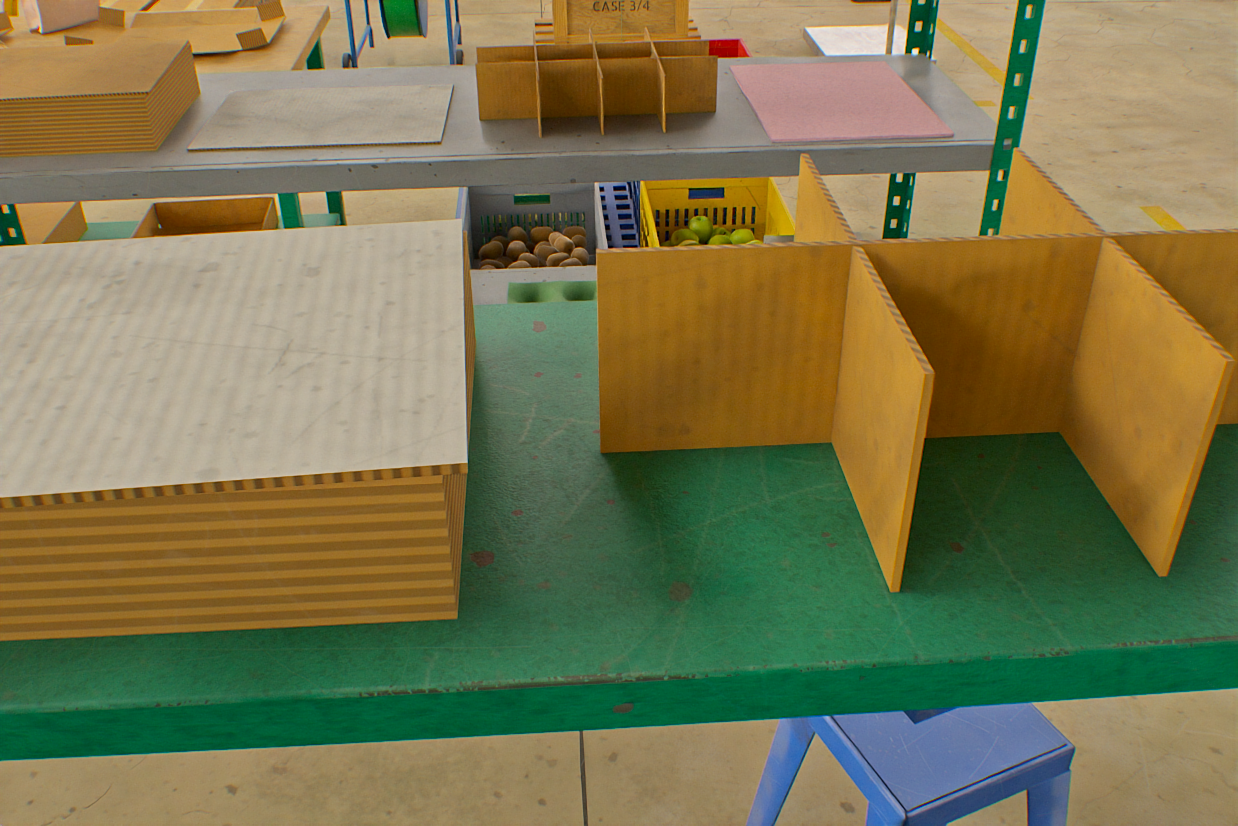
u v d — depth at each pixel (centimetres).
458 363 40.9
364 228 50.8
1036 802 150.9
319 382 39.9
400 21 525.3
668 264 42.4
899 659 37.1
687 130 183.1
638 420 46.0
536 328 55.5
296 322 43.6
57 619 37.5
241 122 187.0
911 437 36.5
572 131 183.1
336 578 37.4
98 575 36.7
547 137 180.8
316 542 36.6
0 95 172.3
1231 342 46.0
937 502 43.9
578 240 325.1
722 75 207.5
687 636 37.9
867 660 37.0
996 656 37.2
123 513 35.4
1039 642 37.5
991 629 38.1
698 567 40.8
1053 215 47.3
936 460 46.2
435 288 45.8
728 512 43.4
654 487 44.8
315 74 210.0
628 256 42.1
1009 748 148.5
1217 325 45.5
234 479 35.2
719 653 37.3
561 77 185.3
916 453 36.5
